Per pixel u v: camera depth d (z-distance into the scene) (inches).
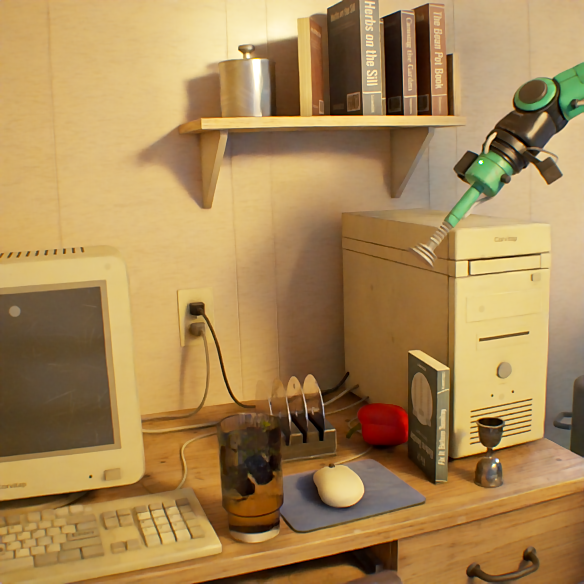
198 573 33.89
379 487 41.34
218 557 34.53
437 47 52.39
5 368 35.23
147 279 54.40
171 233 54.51
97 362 36.63
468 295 42.63
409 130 56.19
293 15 55.10
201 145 53.73
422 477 42.74
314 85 50.93
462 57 60.58
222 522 38.08
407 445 47.70
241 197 55.93
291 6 54.94
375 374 53.39
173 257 54.83
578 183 66.69
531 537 41.27
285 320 58.67
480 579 40.44
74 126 50.92
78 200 51.81
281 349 58.93
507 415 45.04
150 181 53.39
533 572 41.82
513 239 43.19
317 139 57.30
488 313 43.29
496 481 40.91
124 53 51.30
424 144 54.61
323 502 39.75
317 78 51.89
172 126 53.32
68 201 51.58
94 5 50.03
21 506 38.83
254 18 54.12
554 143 65.09
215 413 55.11
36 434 36.19
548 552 41.97
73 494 40.69
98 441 37.25
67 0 49.34
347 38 52.18
